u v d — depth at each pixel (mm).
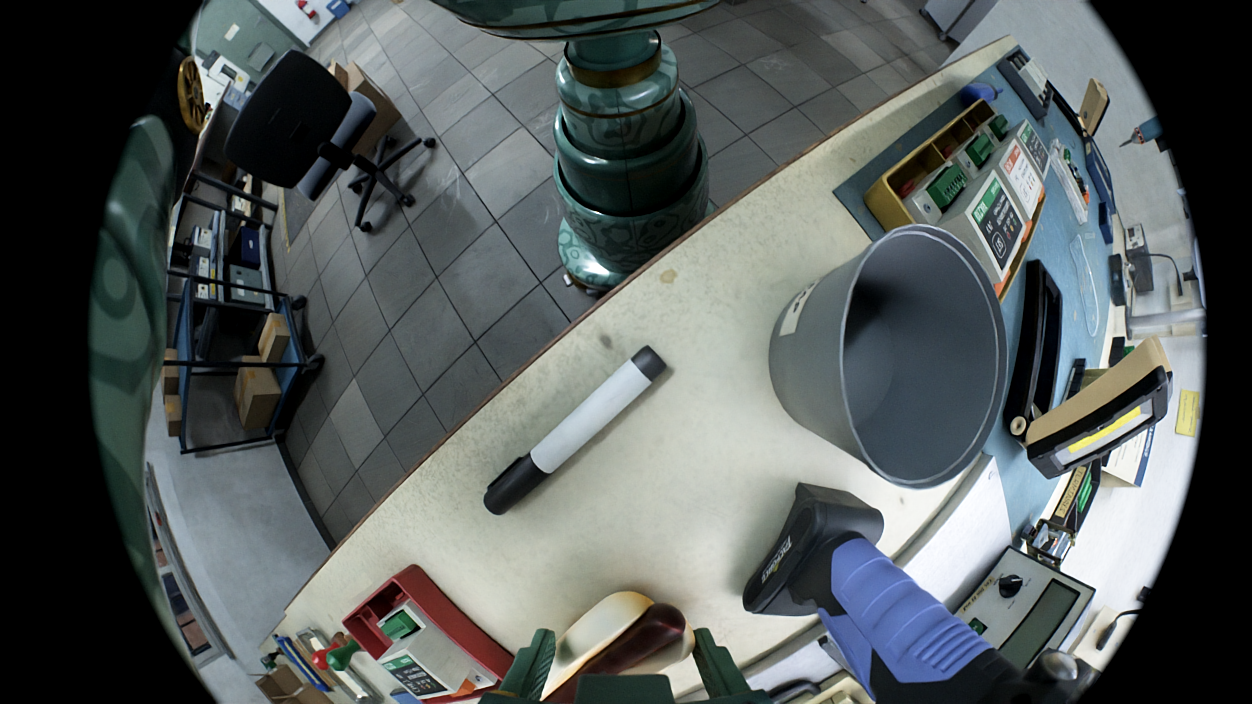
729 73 1121
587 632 132
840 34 1121
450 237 1127
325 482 1107
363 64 1261
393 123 1176
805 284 174
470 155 1145
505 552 173
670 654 125
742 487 170
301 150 513
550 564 172
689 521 170
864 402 168
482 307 1107
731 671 101
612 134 385
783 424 171
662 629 120
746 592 160
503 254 1113
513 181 1128
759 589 149
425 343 1110
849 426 88
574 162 445
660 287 177
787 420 171
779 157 1093
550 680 126
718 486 171
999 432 160
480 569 173
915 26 1116
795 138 1095
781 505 169
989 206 108
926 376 138
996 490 146
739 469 171
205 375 649
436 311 1114
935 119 174
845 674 137
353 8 1414
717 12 1148
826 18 1130
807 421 136
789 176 178
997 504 145
